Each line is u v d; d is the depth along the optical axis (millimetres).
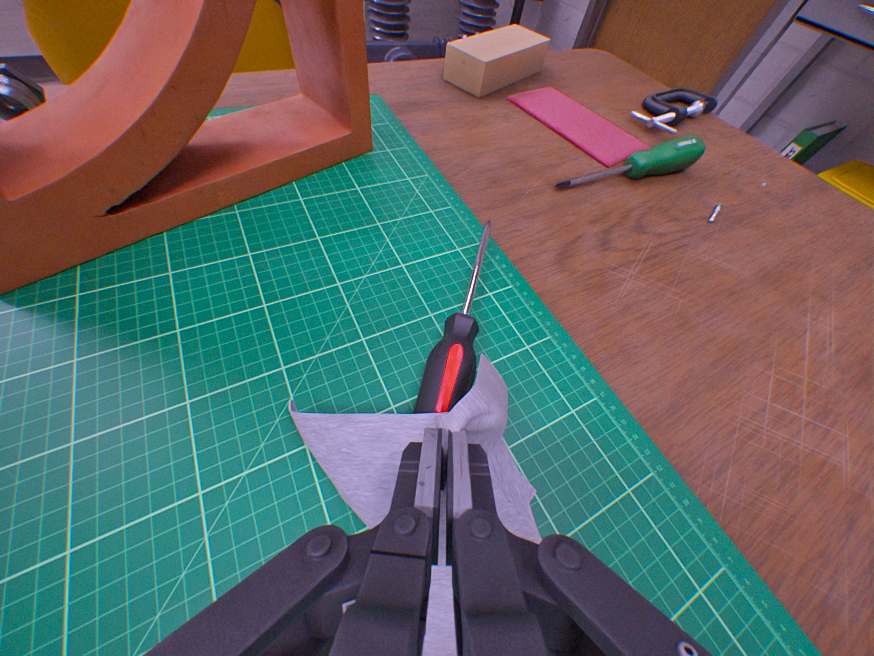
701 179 360
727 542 162
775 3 1283
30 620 119
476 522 72
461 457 97
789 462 192
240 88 342
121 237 207
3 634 116
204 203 229
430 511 80
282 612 56
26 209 169
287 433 164
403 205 270
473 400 115
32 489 139
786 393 219
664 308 247
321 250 232
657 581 150
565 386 198
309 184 269
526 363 203
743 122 1494
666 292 257
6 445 147
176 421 161
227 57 186
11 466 143
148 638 120
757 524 171
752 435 199
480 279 236
